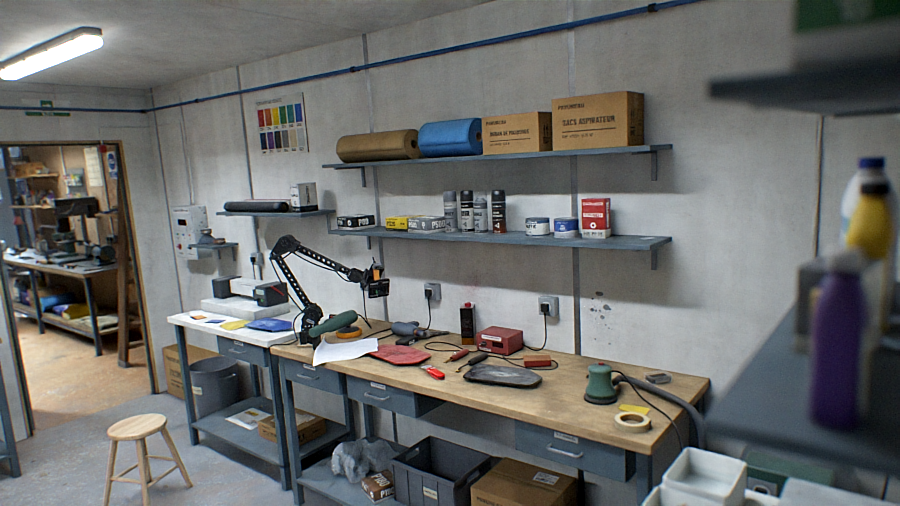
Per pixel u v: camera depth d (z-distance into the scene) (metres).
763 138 2.077
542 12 2.513
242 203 3.727
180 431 4.218
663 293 2.391
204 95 4.227
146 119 4.779
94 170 6.908
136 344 5.686
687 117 2.222
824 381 0.639
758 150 2.093
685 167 2.256
